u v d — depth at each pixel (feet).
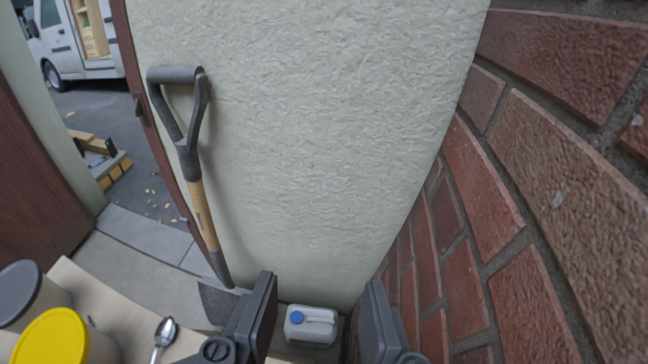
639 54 0.182
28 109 2.063
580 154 0.308
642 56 0.179
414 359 0.195
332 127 1.199
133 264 3.092
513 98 0.545
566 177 0.340
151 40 1.026
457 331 0.586
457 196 0.860
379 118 1.123
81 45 7.483
